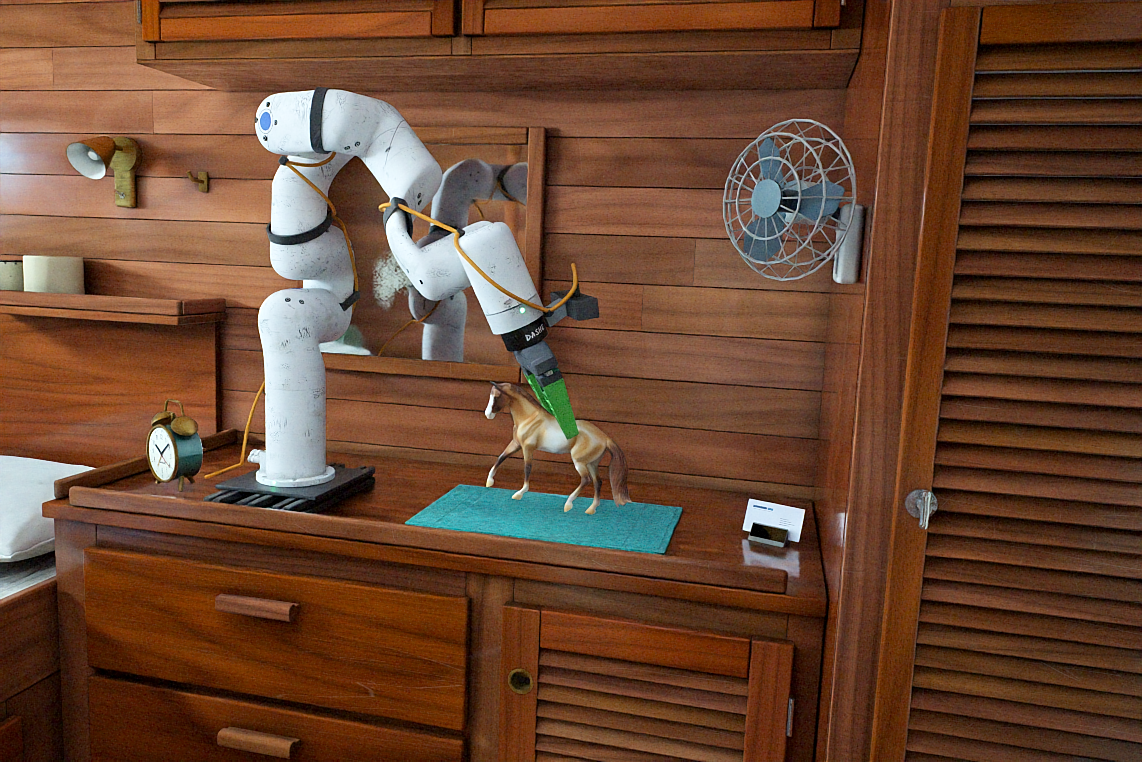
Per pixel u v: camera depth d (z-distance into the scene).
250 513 1.260
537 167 1.573
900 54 0.868
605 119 1.555
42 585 1.372
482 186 1.613
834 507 1.097
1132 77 0.815
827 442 1.296
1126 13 0.801
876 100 0.947
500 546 1.172
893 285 0.897
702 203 1.533
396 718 1.248
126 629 1.342
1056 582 0.883
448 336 1.667
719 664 1.123
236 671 1.303
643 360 1.594
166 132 1.769
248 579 1.277
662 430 1.602
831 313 1.414
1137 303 0.829
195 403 1.811
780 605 1.091
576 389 1.632
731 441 1.575
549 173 1.591
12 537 1.428
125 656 1.349
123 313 1.667
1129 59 0.808
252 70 1.495
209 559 1.314
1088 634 0.881
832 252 0.931
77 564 1.374
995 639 0.906
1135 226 0.821
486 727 1.238
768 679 1.109
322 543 1.237
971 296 0.863
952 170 0.852
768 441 1.559
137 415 1.849
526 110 1.586
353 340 1.716
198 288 1.798
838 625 0.957
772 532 1.292
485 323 1.646
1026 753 0.914
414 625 1.221
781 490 1.564
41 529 1.478
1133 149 0.815
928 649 0.925
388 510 1.378
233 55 1.432
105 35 1.773
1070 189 0.835
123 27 1.761
